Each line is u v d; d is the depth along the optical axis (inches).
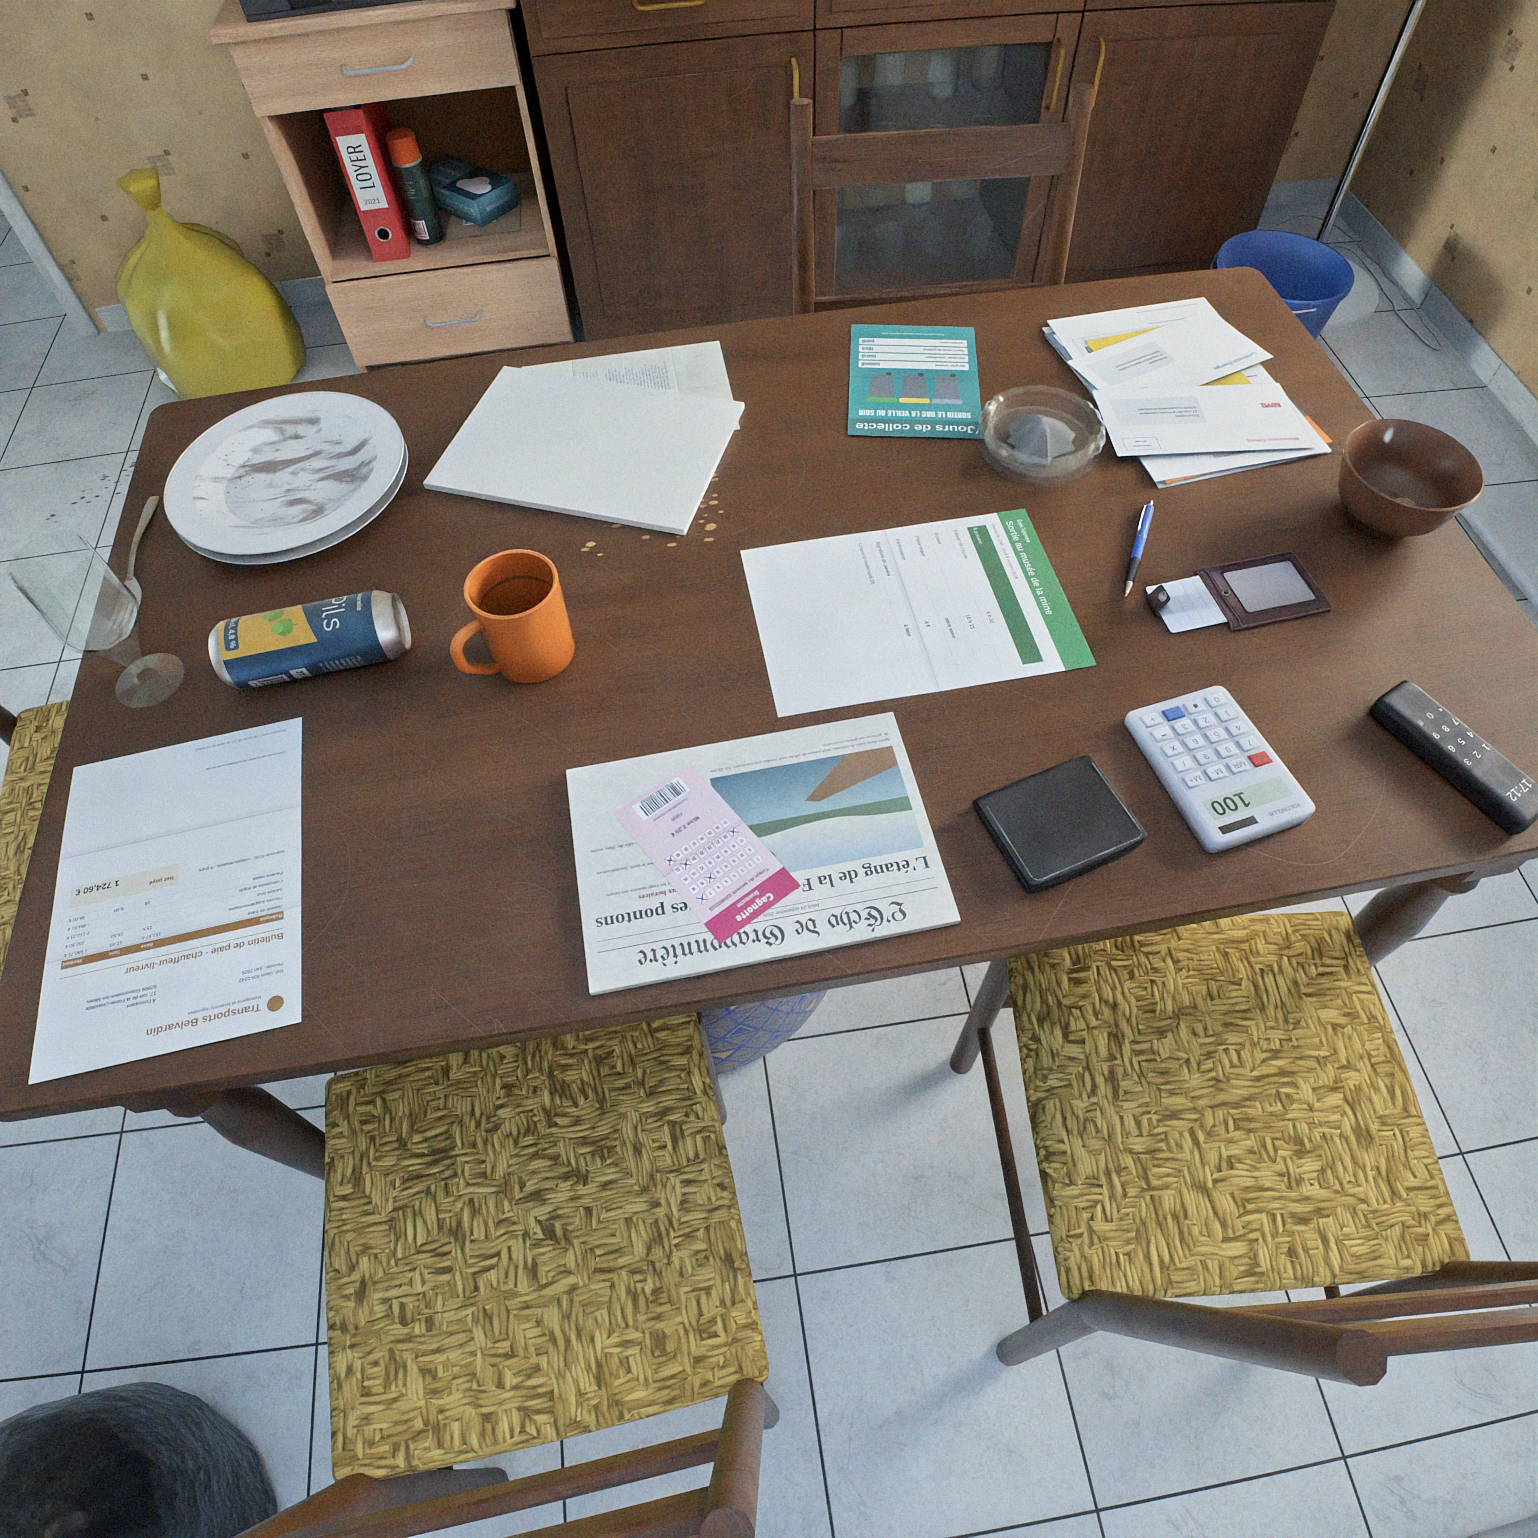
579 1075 40.32
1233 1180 37.37
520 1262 36.51
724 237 84.85
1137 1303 29.75
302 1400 49.49
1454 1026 58.28
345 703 36.33
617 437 43.35
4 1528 35.59
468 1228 37.18
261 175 91.24
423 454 43.67
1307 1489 46.24
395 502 42.05
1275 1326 21.10
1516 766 33.54
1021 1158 55.15
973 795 33.51
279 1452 48.23
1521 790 31.89
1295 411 43.45
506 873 32.40
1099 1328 33.72
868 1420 48.57
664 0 69.40
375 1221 37.45
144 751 35.42
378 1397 34.25
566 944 31.01
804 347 47.05
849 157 47.83
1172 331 46.60
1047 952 42.67
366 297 87.02
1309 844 32.16
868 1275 52.18
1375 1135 38.09
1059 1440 47.83
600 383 45.45
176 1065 29.18
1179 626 37.07
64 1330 51.30
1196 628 37.17
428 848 32.97
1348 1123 38.35
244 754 35.19
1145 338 46.34
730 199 82.18
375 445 42.13
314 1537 24.81
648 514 40.69
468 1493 26.56
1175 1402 48.51
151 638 38.34
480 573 34.85
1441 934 61.46
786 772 33.88
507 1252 36.70
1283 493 40.99
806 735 34.67
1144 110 80.34
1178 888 31.46
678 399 44.65
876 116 88.88
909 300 53.55
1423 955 60.76
